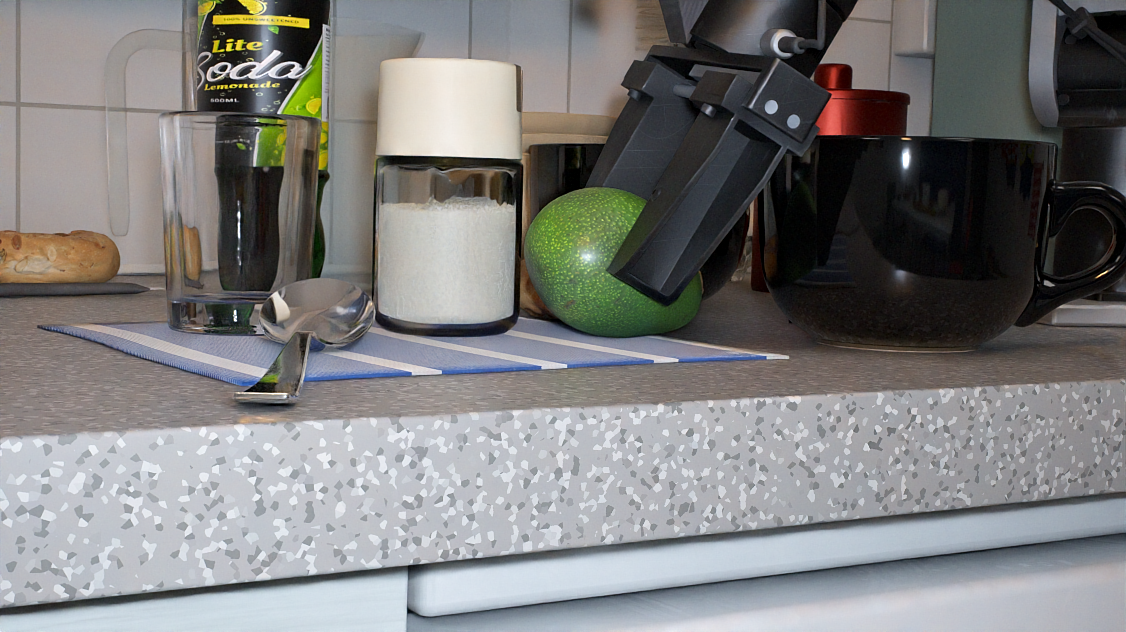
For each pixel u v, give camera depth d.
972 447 0.524
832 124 0.974
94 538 0.381
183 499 0.391
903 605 0.544
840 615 0.530
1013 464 0.534
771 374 0.543
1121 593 0.598
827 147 0.615
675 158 0.603
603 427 0.451
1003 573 0.578
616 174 0.667
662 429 0.461
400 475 0.420
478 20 1.103
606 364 0.553
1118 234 0.653
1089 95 0.853
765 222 0.651
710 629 0.503
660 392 0.485
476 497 0.432
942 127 1.163
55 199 0.970
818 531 0.555
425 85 0.615
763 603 0.526
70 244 0.889
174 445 0.389
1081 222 0.856
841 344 0.645
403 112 0.619
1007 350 0.656
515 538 0.439
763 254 0.658
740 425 0.475
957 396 0.519
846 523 0.561
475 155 0.617
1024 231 0.618
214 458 0.394
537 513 0.442
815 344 0.658
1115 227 0.655
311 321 0.586
